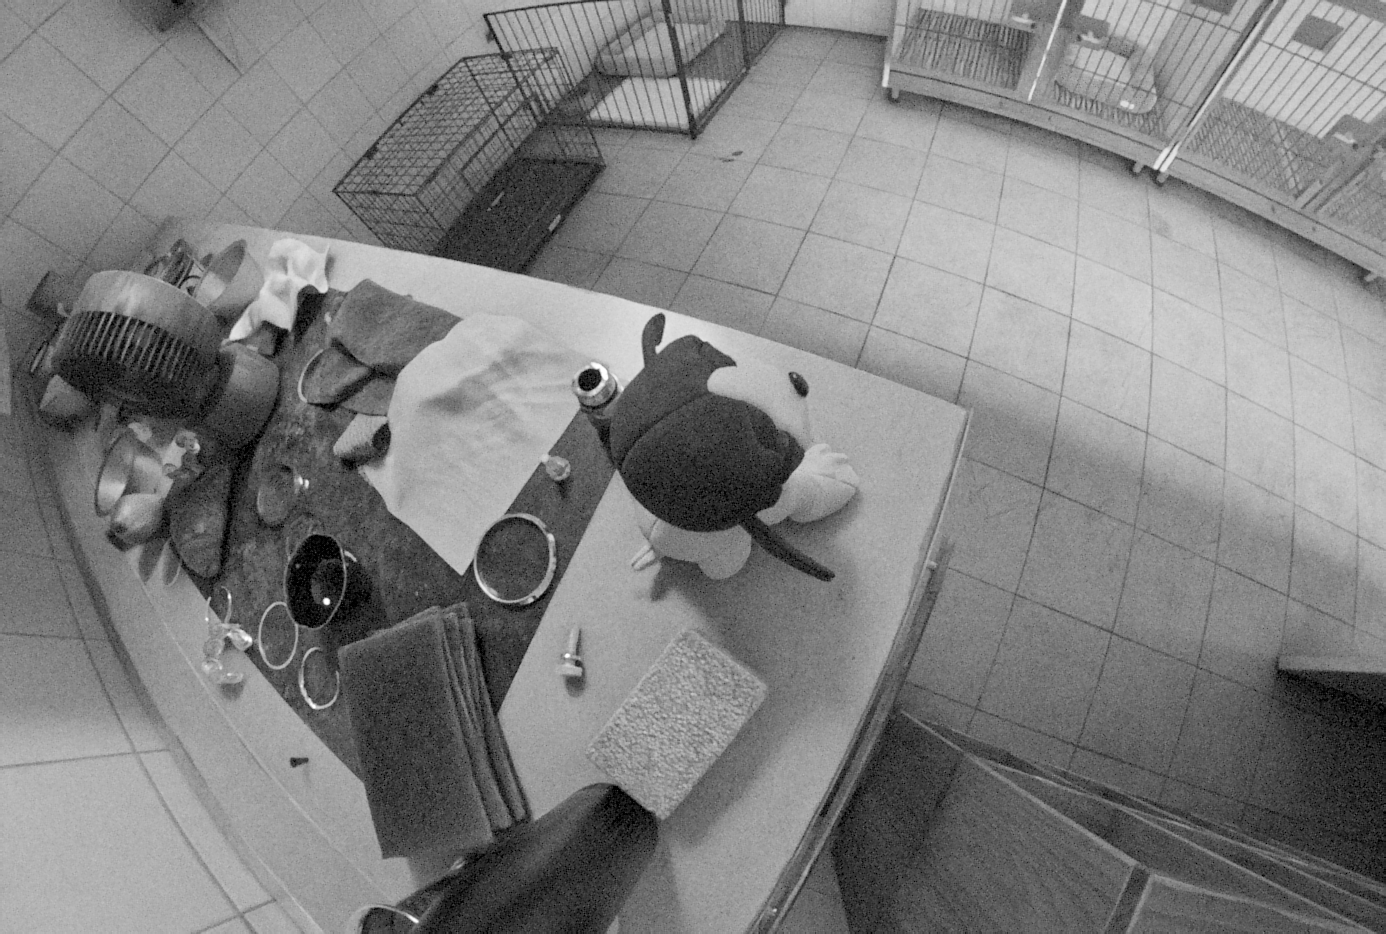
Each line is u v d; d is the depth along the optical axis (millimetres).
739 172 1677
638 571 351
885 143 1621
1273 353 1091
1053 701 974
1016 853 324
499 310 457
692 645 287
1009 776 506
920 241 1446
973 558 1126
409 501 398
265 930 214
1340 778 690
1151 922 176
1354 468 919
